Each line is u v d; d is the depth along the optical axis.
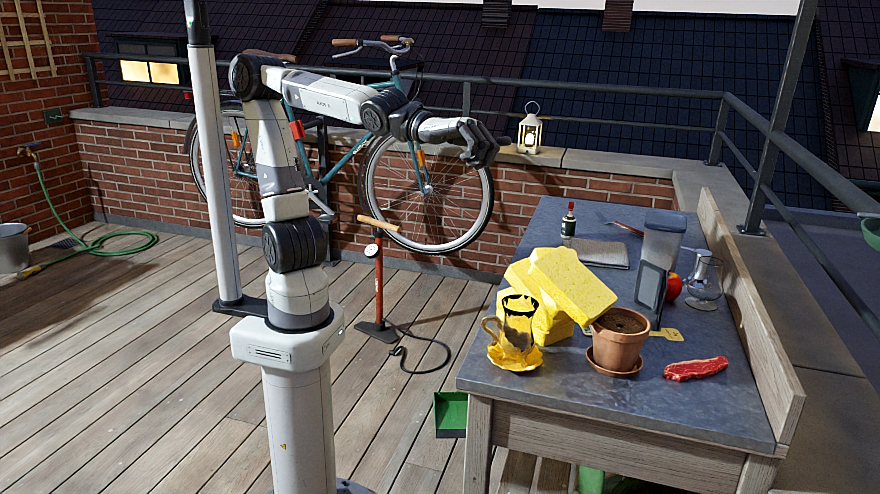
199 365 2.492
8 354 2.525
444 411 2.248
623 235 1.647
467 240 2.888
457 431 2.141
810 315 1.442
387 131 1.063
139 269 3.364
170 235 3.866
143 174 3.803
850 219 4.385
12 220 3.519
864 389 1.157
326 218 2.918
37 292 3.063
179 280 3.245
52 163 3.721
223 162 1.283
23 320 2.794
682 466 0.945
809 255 3.882
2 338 2.642
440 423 2.181
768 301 1.507
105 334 2.699
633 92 2.884
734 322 1.195
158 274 3.310
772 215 4.538
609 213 1.826
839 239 4.187
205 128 1.239
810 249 1.395
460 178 3.155
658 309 1.188
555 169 2.983
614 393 0.956
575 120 3.024
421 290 3.220
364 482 1.905
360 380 2.425
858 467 0.953
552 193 3.034
